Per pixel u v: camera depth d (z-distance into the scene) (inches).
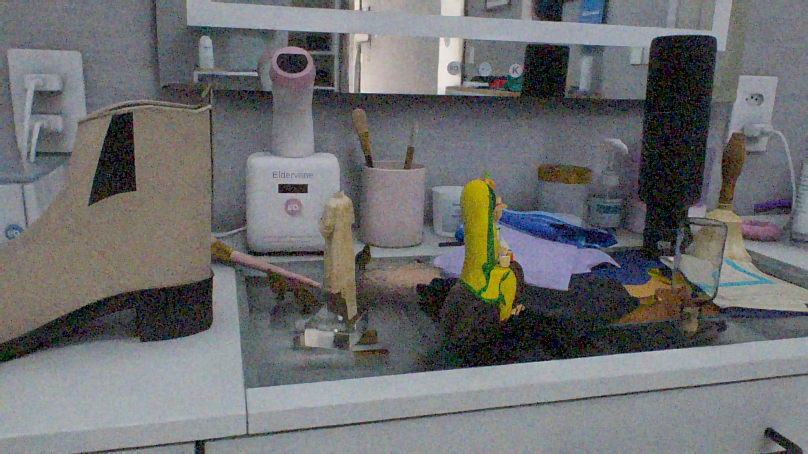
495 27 34.74
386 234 32.68
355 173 36.14
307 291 23.67
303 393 18.07
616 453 20.84
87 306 20.10
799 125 43.21
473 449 19.36
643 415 20.75
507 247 22.52
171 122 19.67
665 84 29.77
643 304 25.59
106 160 19.29
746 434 22.13
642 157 31.34
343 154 35.71
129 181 19.62
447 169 37.50
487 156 37.95
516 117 37.84
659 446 21.24
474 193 20.70
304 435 17.80
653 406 20.77
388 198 32.24
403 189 32.21
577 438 20.28
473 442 19.30
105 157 19.26
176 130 19.82
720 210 32.40
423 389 18.53
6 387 17.84
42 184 26.30
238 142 34.11
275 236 30.32
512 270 21.72
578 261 30.87
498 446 19.57
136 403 17.24
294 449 17.82
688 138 29.79
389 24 33.26
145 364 19.46
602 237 33.84
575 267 29.64
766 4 40.35
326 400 17.73
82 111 31.52
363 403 17.86
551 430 19.94
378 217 32.59
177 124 19.78
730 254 31.78
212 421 16.84
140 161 19.58
